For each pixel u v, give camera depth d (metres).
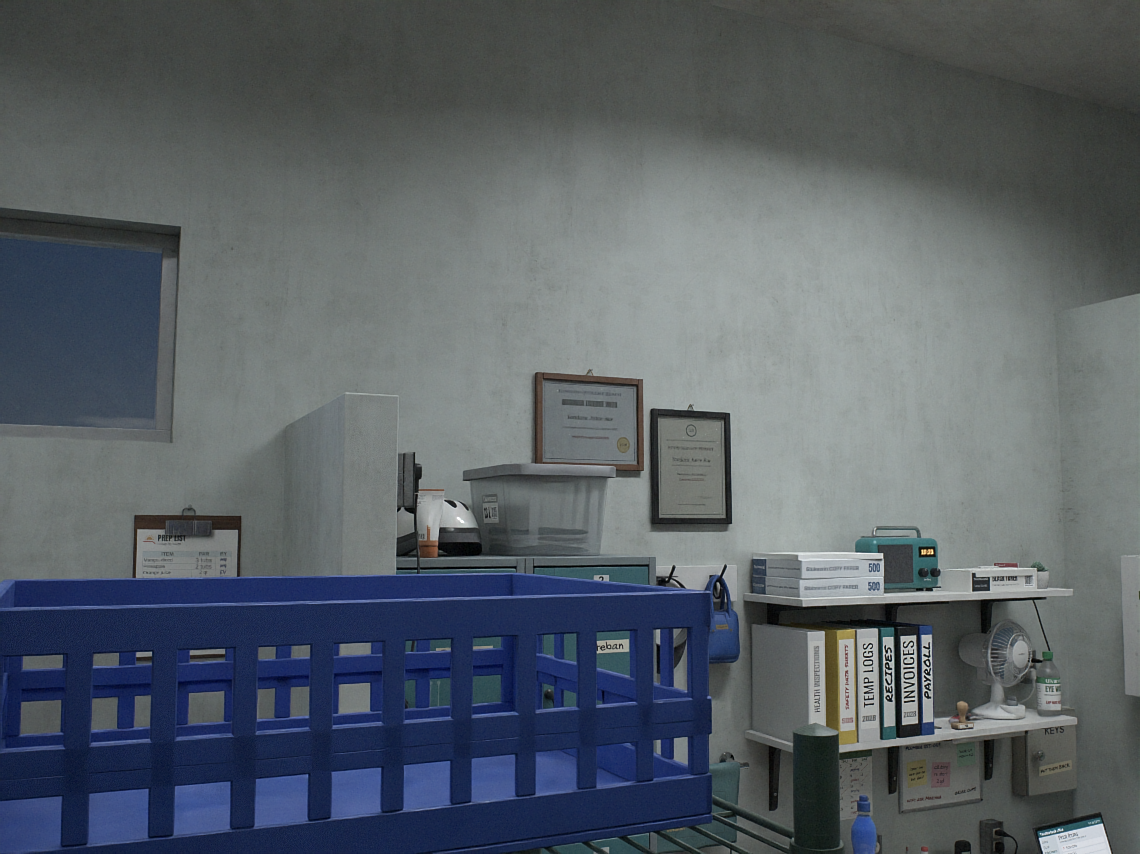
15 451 2.186
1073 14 3.049
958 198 3.366
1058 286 3.527
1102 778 3.260
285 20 2.502
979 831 3.188
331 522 1.894
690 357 2.894
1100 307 3.342
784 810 2.901
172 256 2.427
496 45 2.728
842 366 3.111
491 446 2.631
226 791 0.668
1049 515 3.419
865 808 2.688
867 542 2.906
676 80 2.952
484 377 2.639
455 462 2.588
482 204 2.675
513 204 2.711
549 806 0.575
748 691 2.883
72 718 0.474
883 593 2.810
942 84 3.381
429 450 2.563
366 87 2.572
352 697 1.795
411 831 0.540
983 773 3.212
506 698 0.882
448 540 2.171
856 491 3.094
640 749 0.603
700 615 0.629
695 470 2.861
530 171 2.739
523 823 0.567
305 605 0.525
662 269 2.880
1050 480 3.434
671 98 2.940
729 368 2.944
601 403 2.761
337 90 2.541
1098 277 3.615
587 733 0.589
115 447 2.269
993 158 3.449
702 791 0.619
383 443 1.855
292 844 0.513
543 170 2.755
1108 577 3.276
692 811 0.615
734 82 3.035
